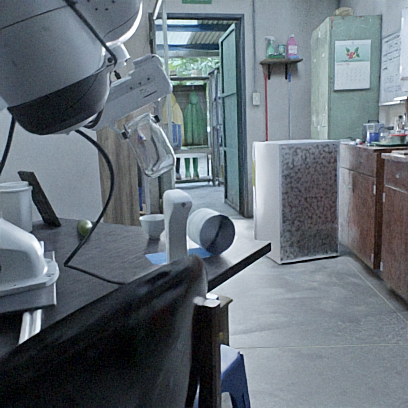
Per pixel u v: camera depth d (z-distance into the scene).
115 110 0.901
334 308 2.310
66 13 0.396
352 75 3.449
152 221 1.028
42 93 0.400
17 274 0.678
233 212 4.971
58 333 0.321
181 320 0.459
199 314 0.529
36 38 0.379
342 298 2.437
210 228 0.887
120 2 0.452
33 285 0.671
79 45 0.409
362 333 2.027
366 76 3.449
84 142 1.548
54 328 0.322
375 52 3.429
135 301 0.376
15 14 0.367
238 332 2.084
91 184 1.589
